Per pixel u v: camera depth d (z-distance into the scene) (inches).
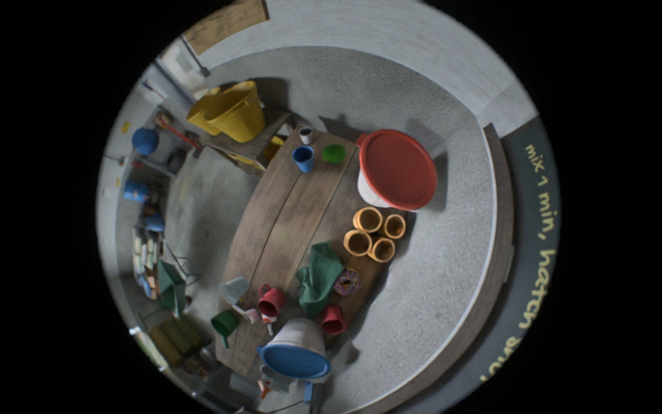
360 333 12.23
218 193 52.87
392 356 5.71
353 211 18.14
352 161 19.08
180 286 29.88
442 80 5.24
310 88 14.90
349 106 16.52
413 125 14.03
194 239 49.58
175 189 53.70
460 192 8.47
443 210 10.50
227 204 52.14
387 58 6.30
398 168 11.09
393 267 15.49
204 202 52.30
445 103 7.60
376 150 11.30
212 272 47.58
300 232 17.79
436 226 10.84
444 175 11.72
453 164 10.20
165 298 23.88
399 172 11.04
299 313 16.15
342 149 16.34
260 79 13.67
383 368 5.13
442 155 12.79
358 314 16.11
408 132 15.86
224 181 53.65
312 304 16.03
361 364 7.39
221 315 13.17
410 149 11.42
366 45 5.52
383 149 11.33
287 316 16.02
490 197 4.72
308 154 17.47
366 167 10.68
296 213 18.11
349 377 6.54
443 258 8.11
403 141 11.53
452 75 3.87
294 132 19.82
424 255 10.86
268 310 13.82
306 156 18.08
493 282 2.00
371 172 11.00
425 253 10.85
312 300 14.30
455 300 4.76
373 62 7.55
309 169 18.14
